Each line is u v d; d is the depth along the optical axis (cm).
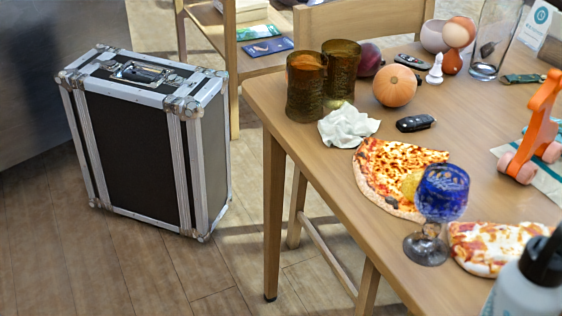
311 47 129.7
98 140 159.6
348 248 172.1
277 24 231.6
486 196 86.8
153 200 167.1
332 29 131.0
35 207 183.1
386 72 102.1
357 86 112.5
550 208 84.9
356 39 136.0
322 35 130.1
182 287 158.6
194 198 158.8
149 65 154.1
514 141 98.6
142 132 150.2
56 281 159.2
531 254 55.8
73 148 208.8
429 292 71.6
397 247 77.7
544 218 83.2
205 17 235.3
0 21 152.5
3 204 183.9
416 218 81.5
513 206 85.1
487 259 74.0
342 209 83.6
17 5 153.9
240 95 241.8
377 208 83.9
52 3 161.2
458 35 109.5
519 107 107.8
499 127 102.1
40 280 159.4
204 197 159.3
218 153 161.5
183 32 249.7
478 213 83.6
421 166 91.2
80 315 150.3
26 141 176.4
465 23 109.2
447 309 69.6
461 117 104.4
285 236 175.5
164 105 140.3
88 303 153.5
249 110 232.5
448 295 71.3
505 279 59.4
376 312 153.5
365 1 131.9
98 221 178.7
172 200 163.5
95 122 155.2
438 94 110.9
